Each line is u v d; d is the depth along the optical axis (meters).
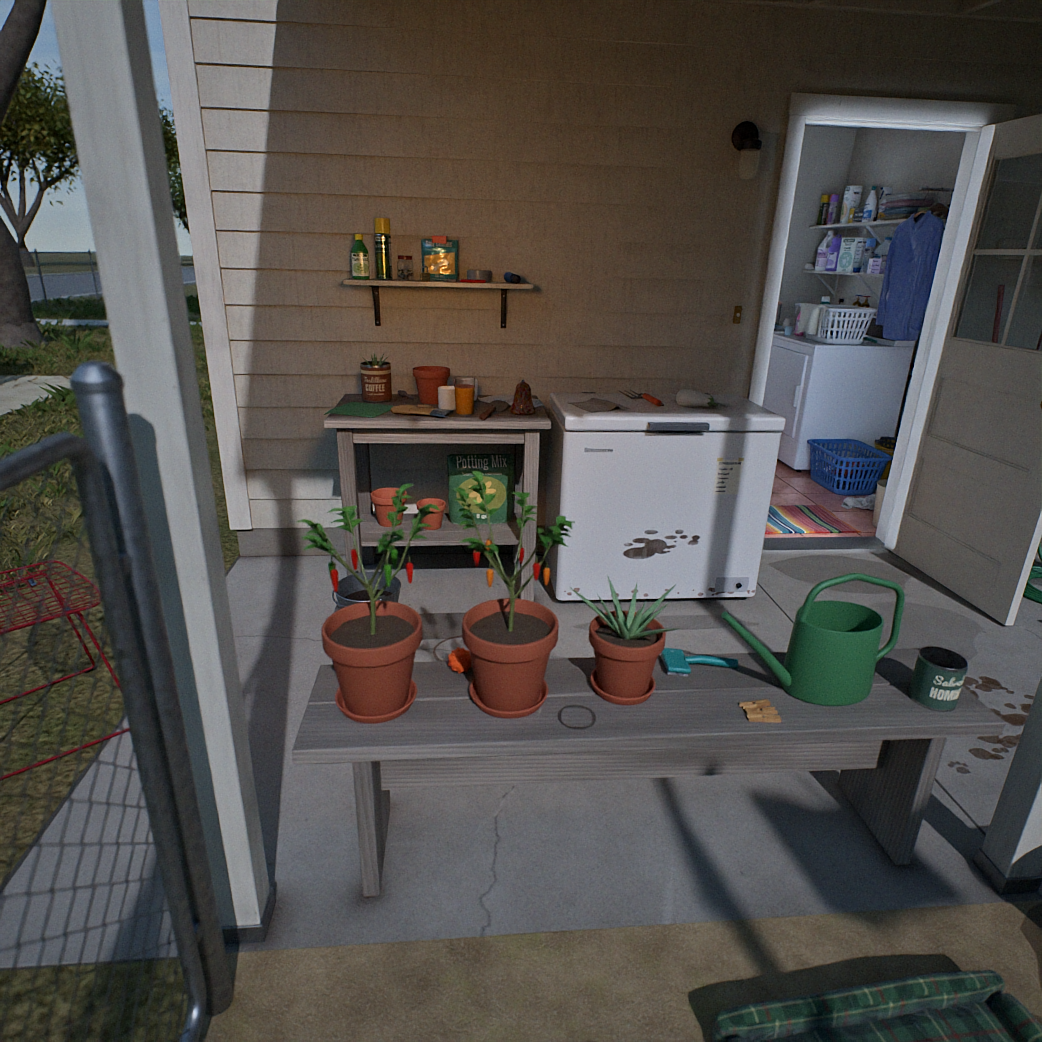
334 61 2.689
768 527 3.916
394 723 1.528
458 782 1.687
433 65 2.724
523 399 2.782
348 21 2.646
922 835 1.845
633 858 1.749
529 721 1.547
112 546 0.951
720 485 2.826
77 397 0.929
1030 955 1.529
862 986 1.357
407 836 1.795
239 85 2.692
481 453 3.315
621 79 2.800
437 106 2.777
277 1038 1.327
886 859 1.767
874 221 4.875
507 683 1.515
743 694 1.665
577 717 1.565
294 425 3.185
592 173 2.922
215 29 2.623
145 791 1.091
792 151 2.939
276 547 3.393
